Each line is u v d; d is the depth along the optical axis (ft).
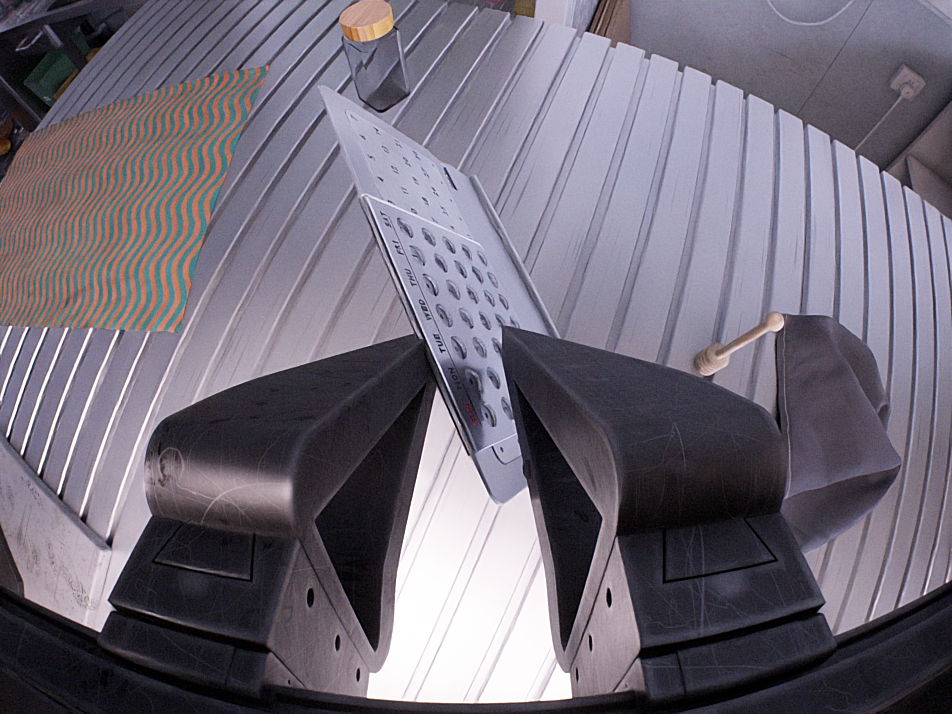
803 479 0.980
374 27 1.071
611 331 1.208
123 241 1.297
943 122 2.430
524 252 1.234
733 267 1.223
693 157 1.327
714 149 1.338
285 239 1.270
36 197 1.408
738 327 1.162
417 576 1.009
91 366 1.175
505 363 0.371
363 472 0.278
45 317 1.230
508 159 1.325
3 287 1.283
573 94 1.405
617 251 1.231
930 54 2.061
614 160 1.367
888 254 1.256
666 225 1.253
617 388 0.186
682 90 1.419
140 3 2.291
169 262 1.261
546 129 1.358
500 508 1.053
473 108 1.390
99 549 0.963
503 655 0.948
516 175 1.353
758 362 1.151
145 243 1.288
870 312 1.166
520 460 0.364
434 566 1.016
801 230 1.250
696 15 3.150
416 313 0.329
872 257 1.223
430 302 0.355
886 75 2.561
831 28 2.528
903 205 1.292
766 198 1.283
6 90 3.911
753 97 1.421
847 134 3.408
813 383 1.068
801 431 1.026
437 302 0.365
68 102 1.600
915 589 0.896
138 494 1.063
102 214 1.340
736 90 1.429
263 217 1.294
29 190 1.426
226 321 1.202
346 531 0.248
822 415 1.037
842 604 0.939
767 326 0.809
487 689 0.922
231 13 1.667
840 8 2.304
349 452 0.185
